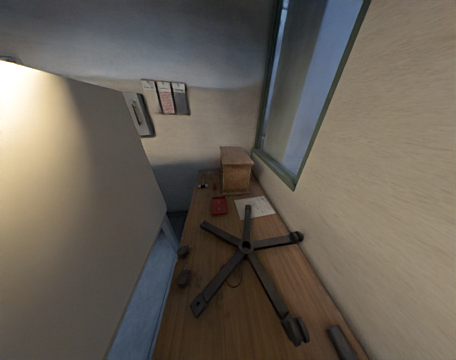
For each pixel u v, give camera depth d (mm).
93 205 267
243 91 1041
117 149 348
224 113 1109
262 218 784
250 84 1022
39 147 186
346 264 393
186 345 333
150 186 520
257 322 380
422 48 227
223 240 632
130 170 398
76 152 239
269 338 352
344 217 395
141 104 904
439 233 219
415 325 250
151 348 684
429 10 217
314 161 510
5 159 154
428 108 225
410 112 247
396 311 279
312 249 540
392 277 284
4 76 156
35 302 170
